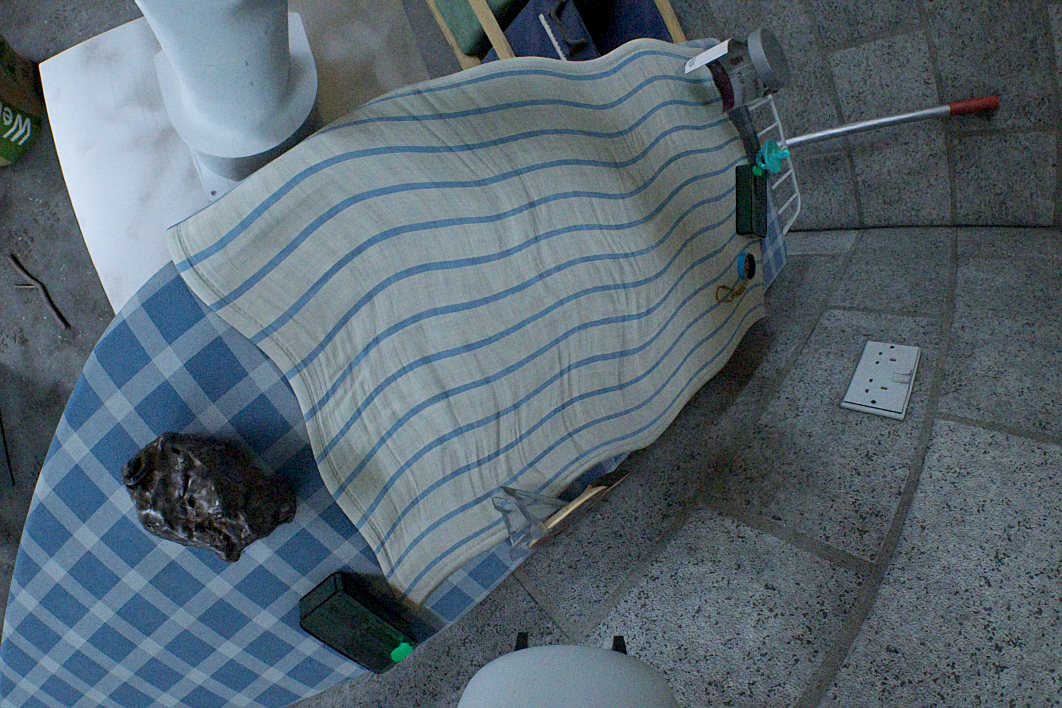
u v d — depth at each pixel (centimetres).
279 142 23.5
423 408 27.4
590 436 36.8
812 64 61.8
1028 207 42.5
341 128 21.6
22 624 9.9
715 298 45.9
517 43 78.0
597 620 37.2
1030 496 20.9
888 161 62.3
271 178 19.4
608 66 32.3
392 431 26.3
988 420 29.2
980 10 30.8
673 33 76.6
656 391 41.6
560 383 34.1
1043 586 15.3
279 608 22.2
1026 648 13.3
